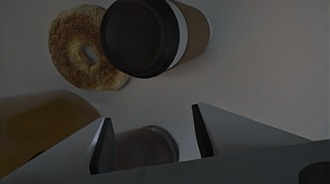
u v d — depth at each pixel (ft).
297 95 1.124
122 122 1.446
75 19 1.348
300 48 1.100
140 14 0.933
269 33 1.135
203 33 1.104
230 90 1.221
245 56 1.181
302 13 1.083
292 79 1.124
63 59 1.420
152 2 0.917
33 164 0.292
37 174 0.270
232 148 0.262
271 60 1.145
